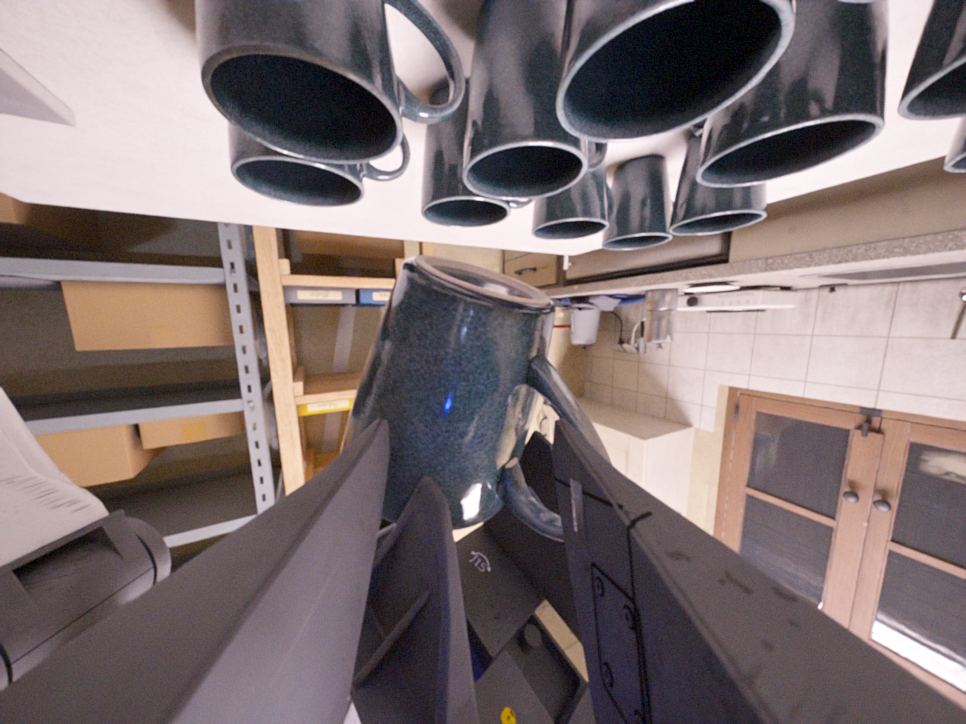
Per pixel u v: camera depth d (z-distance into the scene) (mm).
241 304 789
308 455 1173
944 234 465
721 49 150
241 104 163
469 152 203
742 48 142
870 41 163
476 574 169
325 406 951
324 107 191
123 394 999
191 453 1101
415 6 167
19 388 909
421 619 112
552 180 251
